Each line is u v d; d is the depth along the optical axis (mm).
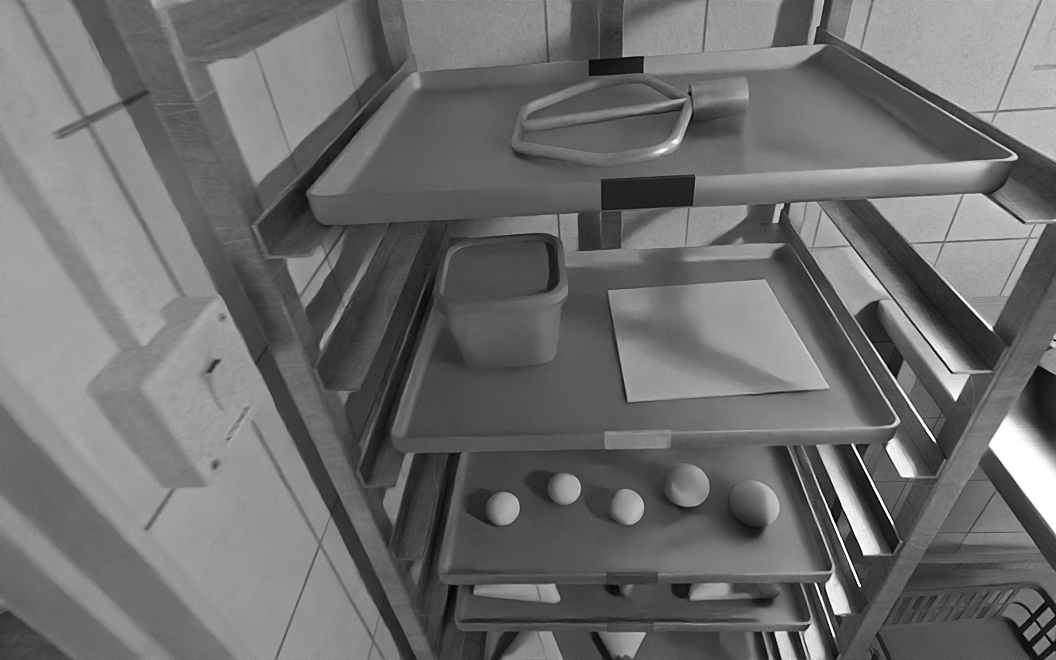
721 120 508
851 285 953
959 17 711
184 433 323
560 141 494
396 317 794
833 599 646
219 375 346
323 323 572
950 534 1371
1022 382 415
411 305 864
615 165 422
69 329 290
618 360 626
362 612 642
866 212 587
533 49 748
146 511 336
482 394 599
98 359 307
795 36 729
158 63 300
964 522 1340
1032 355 400
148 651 394
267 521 461
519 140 472
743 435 511
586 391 592
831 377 583
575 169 443
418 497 650
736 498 715
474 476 814
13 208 264
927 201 859
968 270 929
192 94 310
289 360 425
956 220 876
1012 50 731
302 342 419
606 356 633
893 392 547
